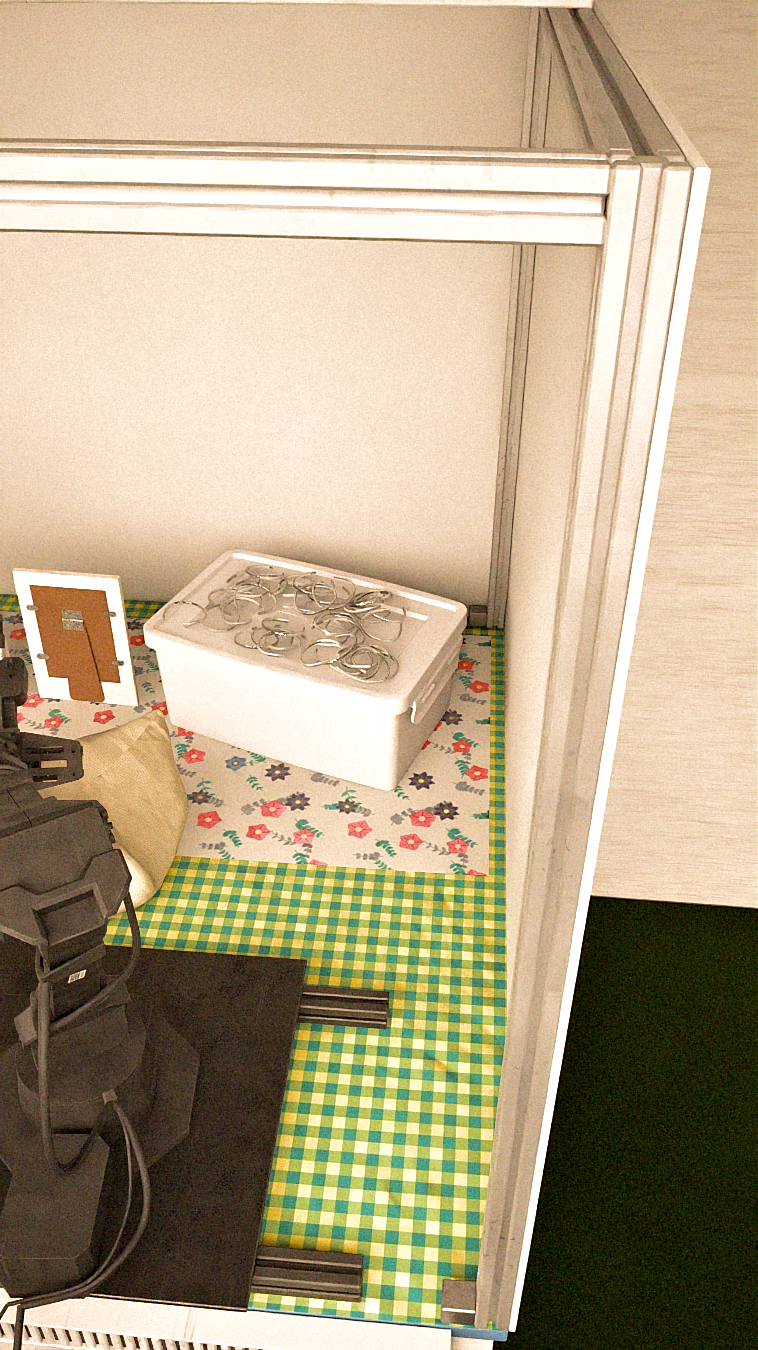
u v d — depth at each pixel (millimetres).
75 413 1730
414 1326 980
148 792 1372
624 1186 1832
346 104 1439
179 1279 974
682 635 1942
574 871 632
